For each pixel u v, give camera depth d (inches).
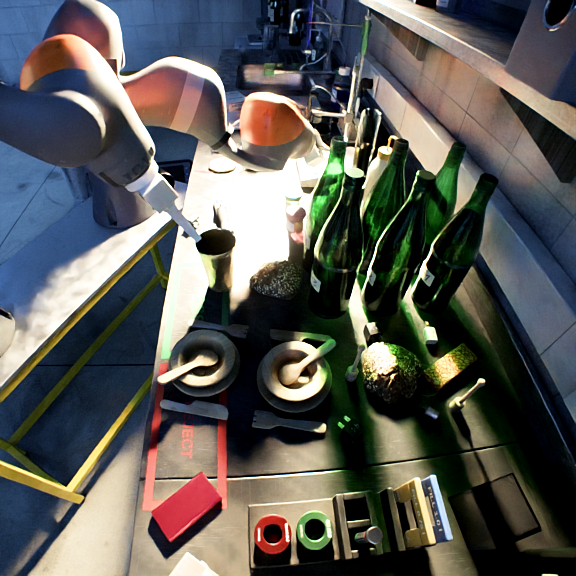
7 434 51.62
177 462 20.13
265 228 35.10
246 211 36.85
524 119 15.95
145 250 42.77
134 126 17.90
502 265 23.75
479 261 29.59
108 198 41.14
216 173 41.74
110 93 15.69
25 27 117.49
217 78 24.47
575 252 19.32
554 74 9.67
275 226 35.37
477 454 20.96
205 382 22.43
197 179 40.73
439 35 17.38
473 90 28.25
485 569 16.58
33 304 34.74
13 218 89.68
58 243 41.26
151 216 45.32
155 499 18.59
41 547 41.72
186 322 27.13
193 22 125.03
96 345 58.72
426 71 36.12
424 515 14.43
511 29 21.00
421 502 14.82
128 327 67.82
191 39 129.78
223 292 29.32
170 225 45.87
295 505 18.47
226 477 19.80
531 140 22.26
